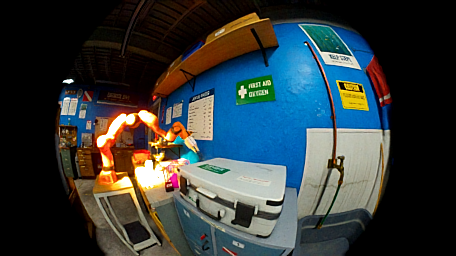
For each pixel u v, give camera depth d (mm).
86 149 669
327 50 259
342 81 256
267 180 302
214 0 432
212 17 794
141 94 2557
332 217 182
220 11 679
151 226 682
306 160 447
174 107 1334
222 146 807
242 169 440
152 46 984
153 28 703
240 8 599
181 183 368
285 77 519
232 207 240
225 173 390
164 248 417
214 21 885
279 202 175
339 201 234
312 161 424
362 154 172
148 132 2332
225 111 798
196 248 373
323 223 207
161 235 602
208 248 284
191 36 1199
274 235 178
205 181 312
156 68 1961
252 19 344
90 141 922
